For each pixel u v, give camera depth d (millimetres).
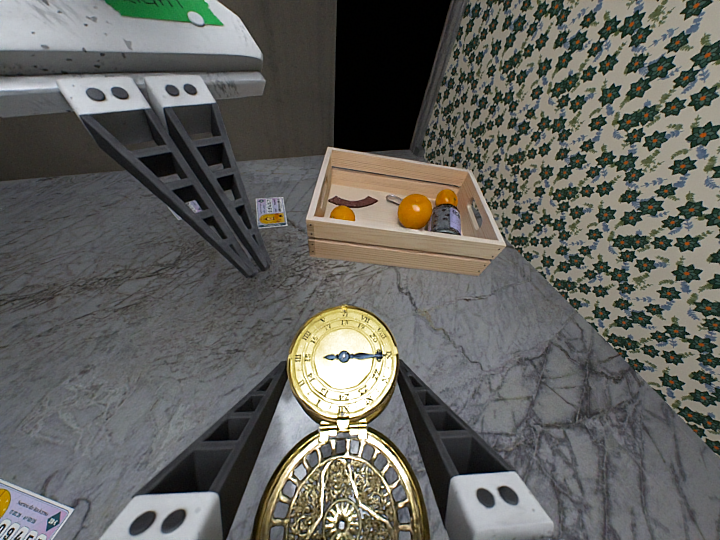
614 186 393
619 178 385
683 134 315
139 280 391
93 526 227
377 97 1097
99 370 307
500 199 593
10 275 363
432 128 747
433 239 423
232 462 64
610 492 308
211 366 330
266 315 388
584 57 385
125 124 83
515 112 508
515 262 558
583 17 374
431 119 741
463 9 547
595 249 439
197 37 91
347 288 443
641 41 326
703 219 317
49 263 385
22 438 256
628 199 381
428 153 793
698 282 335
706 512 308
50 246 404
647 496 311
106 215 463
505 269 539
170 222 477
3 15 62
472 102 596
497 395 364
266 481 267
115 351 323
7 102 68
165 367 321
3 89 66
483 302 471
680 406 382
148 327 349
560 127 441
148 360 323
